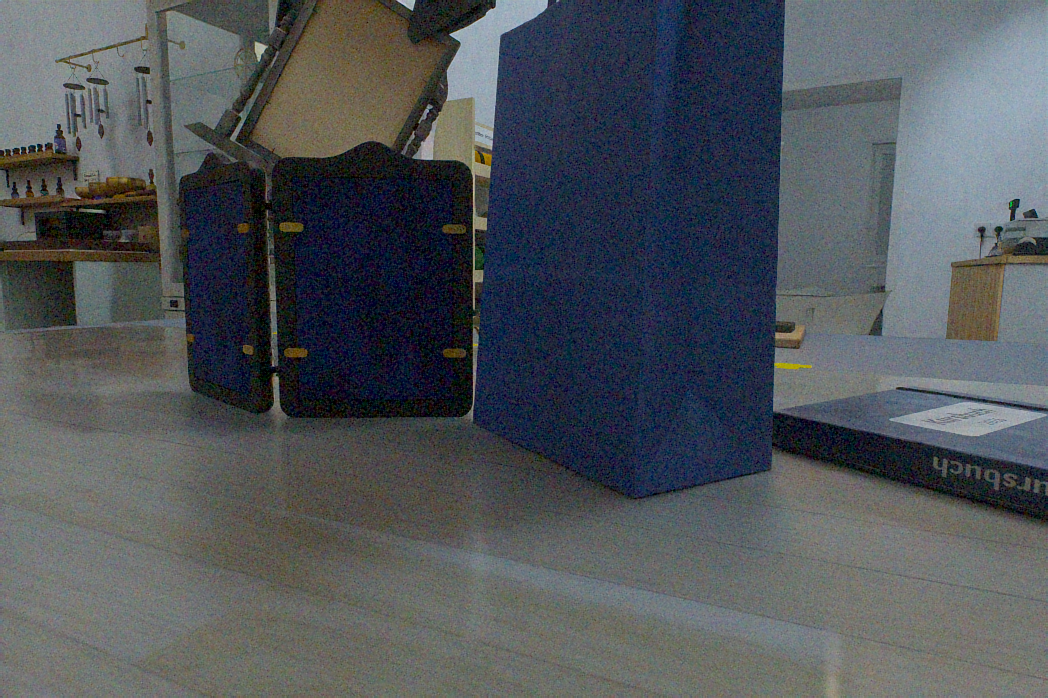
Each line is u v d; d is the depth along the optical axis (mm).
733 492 257
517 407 324
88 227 2861
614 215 253
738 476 278
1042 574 189
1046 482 229
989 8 3881
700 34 264
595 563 194
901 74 4112
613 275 254
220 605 168
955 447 256
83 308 2367
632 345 245
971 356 702
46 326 2703
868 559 198
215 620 161
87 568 188
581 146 274
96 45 2945
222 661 144
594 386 268
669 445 262
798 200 8458
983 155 3967
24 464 286
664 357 257
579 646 151
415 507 238
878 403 342
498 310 344
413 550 202
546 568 190
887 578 186
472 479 271
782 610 168
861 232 8153
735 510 238
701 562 195
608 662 145
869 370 594
